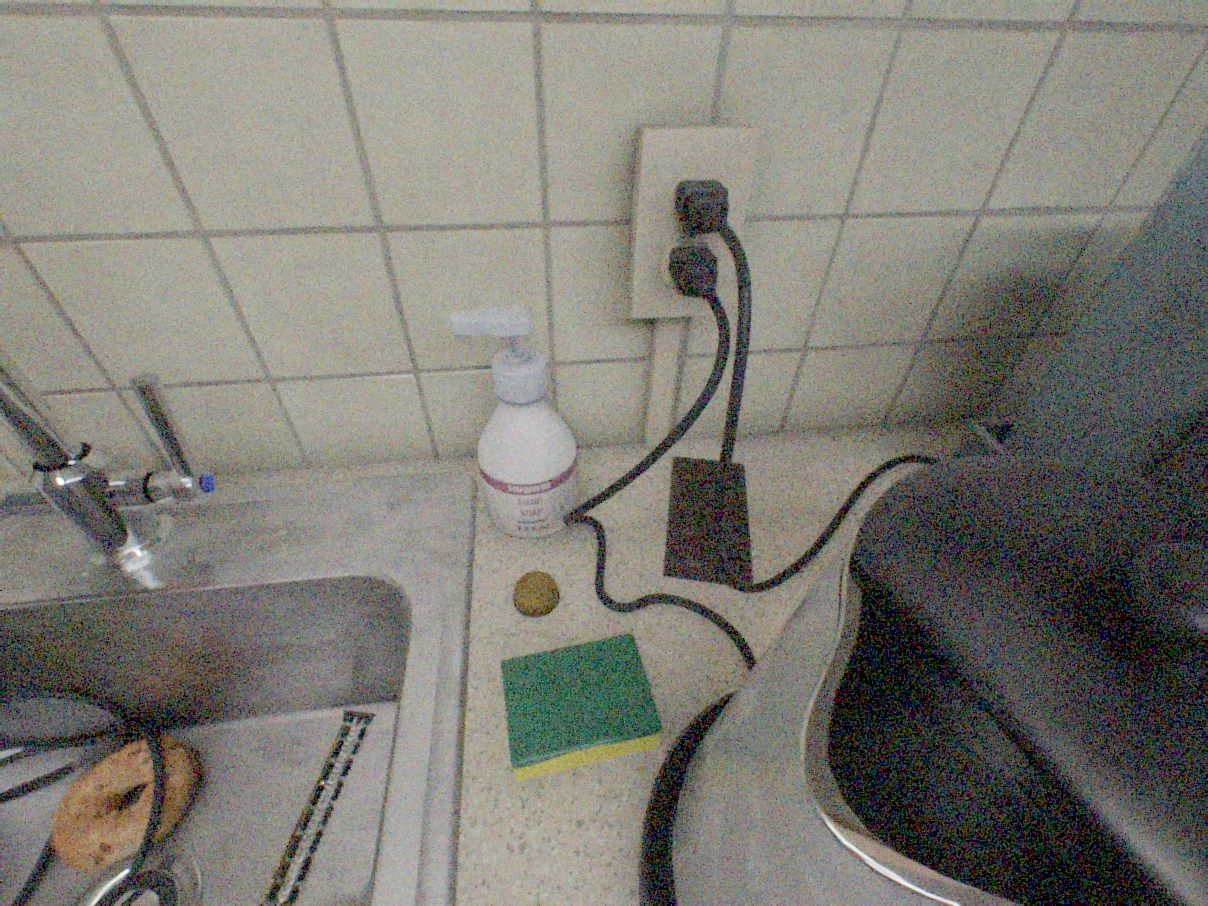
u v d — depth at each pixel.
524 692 0.287
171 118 0.291
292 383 0.405
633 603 0.351
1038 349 0.485
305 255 0.347
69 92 0.279
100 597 0.356
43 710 0.415
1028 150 0.367
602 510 0.424
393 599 0.381
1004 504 0.124
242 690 0.435
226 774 0.427
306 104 0.295
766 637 0.341
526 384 0.331
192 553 0.382
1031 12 0.314
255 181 0.316
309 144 0.308
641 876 0.230
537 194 0.342
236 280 0.351
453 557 0.382
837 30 0.307
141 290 0.347
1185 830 0.076
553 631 0.342
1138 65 0.341
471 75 0.297
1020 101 0.345
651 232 0.332
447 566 0.377
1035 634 0.099
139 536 0.374
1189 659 0.081
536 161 0.330
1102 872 0.190
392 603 0.385
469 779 0.276
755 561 0.387
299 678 0.436
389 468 0.458
